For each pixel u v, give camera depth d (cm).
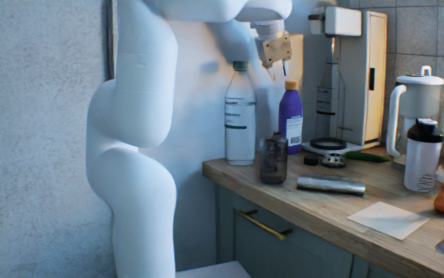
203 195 106.0
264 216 89.2
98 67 83.2
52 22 75.2
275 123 115.8
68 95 80.5
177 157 99.1
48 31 75.1
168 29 49.8
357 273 65.9
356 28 103.4
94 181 55.5
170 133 96.7
